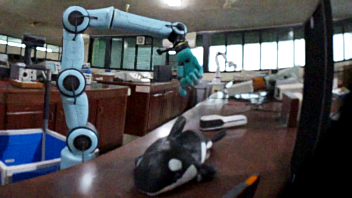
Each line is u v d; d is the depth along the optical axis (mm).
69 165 758
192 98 5675
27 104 1746
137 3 6652
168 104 4160
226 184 331
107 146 2531
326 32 213
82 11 937
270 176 304
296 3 4668
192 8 6239
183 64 896
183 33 957
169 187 341
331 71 193
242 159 445
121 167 486
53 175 411
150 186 340
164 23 987
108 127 2583
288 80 1383
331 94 182
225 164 439
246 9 5607
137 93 3606
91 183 391
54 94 2010
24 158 1222
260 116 894
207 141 568
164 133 806
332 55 198
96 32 9886
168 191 347
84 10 942
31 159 1257
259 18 5883
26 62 1343
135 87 3658
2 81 2030
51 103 1952
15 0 7921
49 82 1445
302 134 284
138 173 377
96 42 10447
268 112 944
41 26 12330
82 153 770
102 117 2511
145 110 3438
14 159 1169
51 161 872
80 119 839
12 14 10350
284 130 589
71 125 831
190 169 377
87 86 2674
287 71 1669
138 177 370
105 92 2627
